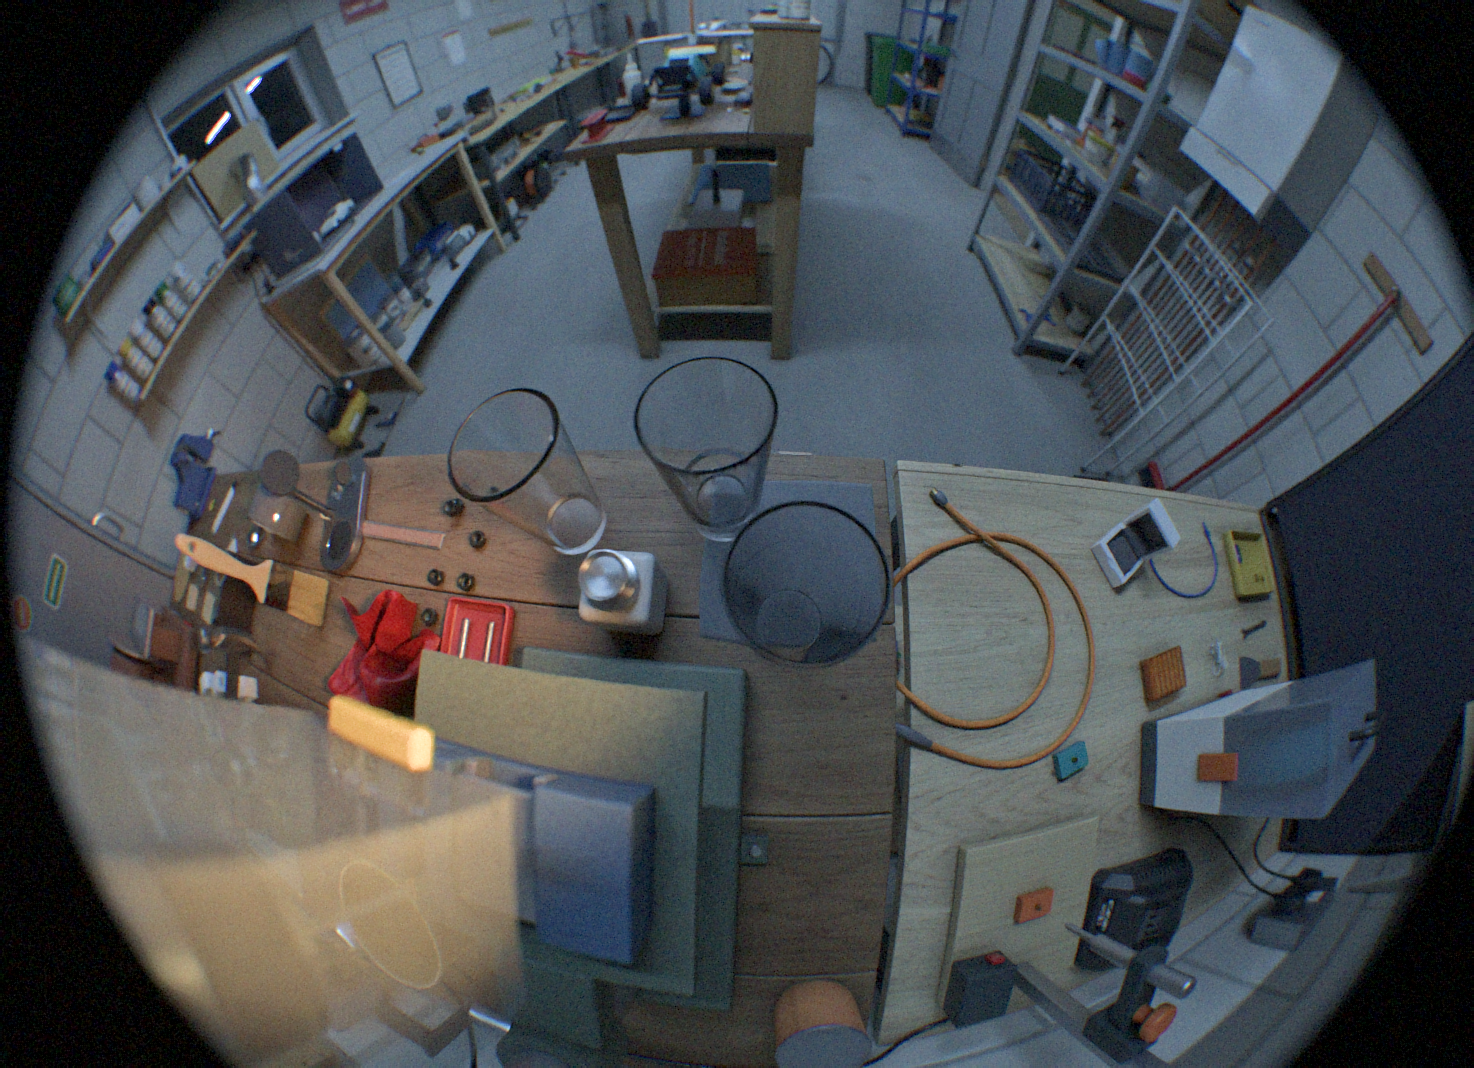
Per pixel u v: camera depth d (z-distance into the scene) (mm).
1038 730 359
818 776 310
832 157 2436
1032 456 1465
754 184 1830
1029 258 1808
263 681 303
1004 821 326
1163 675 354
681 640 350
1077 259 1125
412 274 1575
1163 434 1185
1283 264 438
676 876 150
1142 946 187
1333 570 263
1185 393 1038
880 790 304
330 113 706
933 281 1838
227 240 498
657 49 3145
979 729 364
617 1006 159
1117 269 1246
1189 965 144
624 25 2729
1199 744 251
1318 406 452
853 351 1632
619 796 138
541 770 155
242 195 469
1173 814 299
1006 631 399
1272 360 604
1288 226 323
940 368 1612
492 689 178
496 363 1643
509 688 179
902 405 1535
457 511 381
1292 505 366
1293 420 561
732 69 1116
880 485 403
